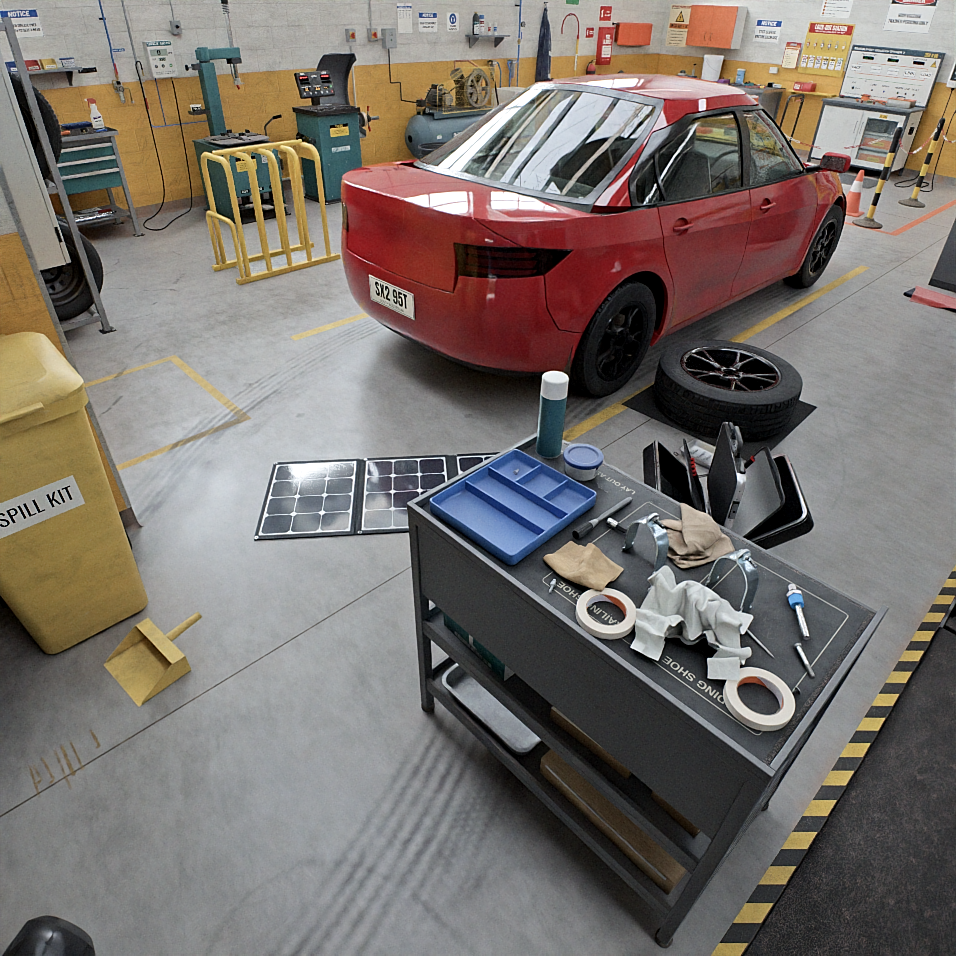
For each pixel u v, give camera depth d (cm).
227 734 187.2
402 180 317.4
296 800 172.0
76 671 203.2
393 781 177.0
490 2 791.5
